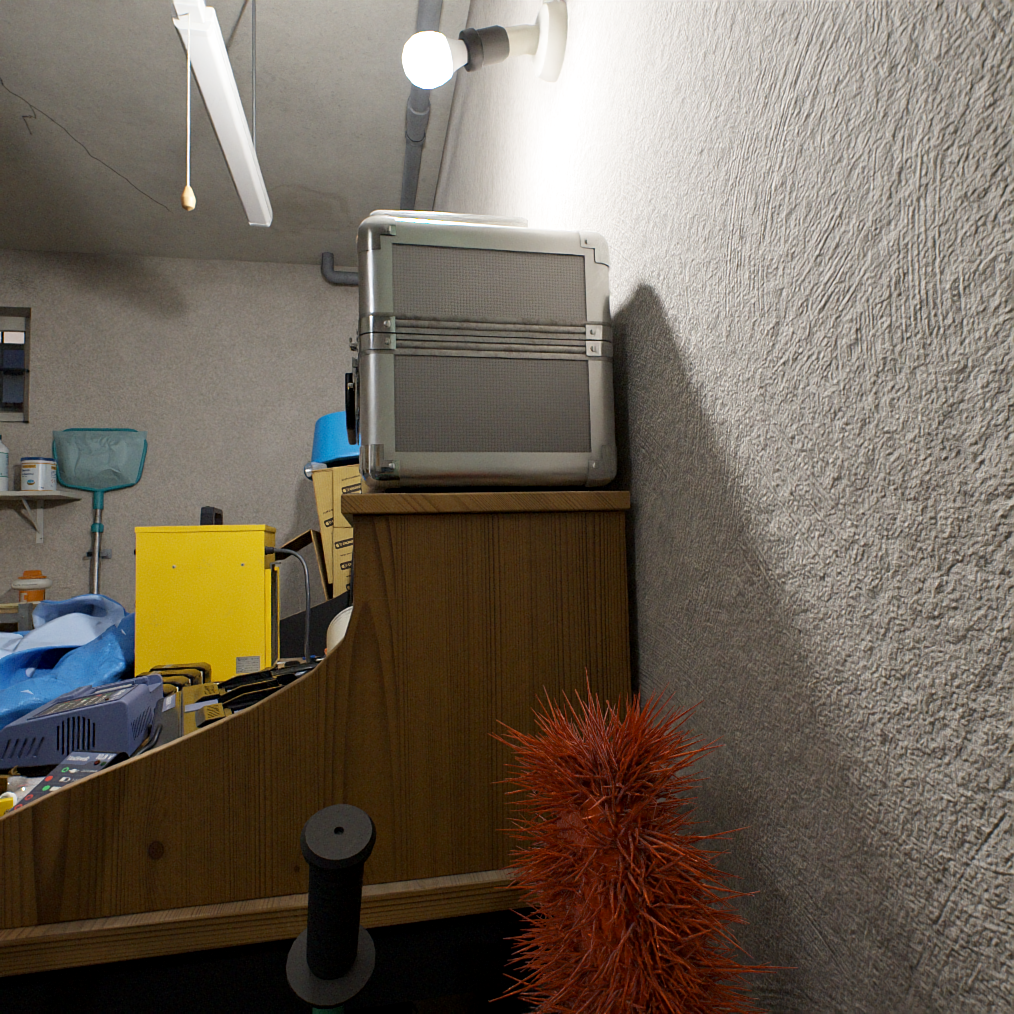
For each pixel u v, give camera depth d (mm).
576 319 645
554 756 389
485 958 618
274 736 577
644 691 650
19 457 2836
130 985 561
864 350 357
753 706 465
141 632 1446
